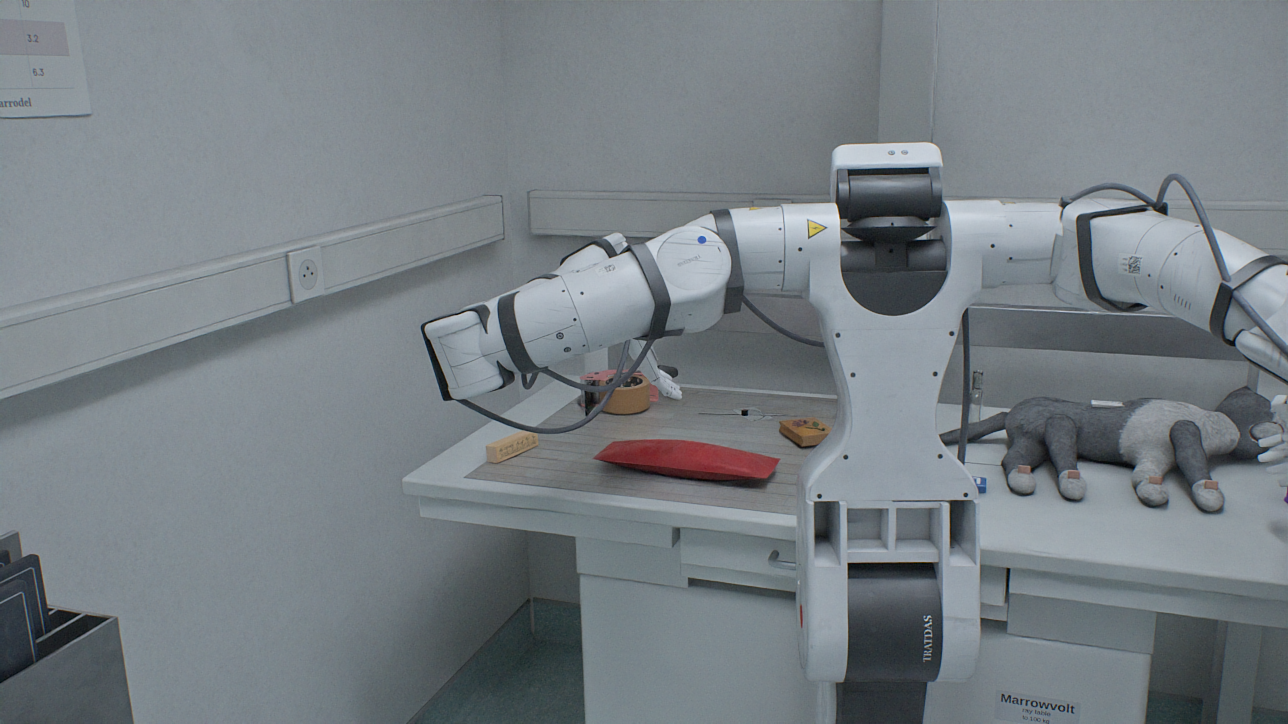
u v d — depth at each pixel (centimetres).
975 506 127.7
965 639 128.4
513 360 122.6
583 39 251.7
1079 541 155.9
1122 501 169.7
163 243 163.6
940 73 228.1
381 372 220.3
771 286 129.2
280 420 191.7
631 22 247.0
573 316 121.0
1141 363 229.0
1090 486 175.9
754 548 171.5
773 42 237.7
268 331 187.1
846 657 129.5
